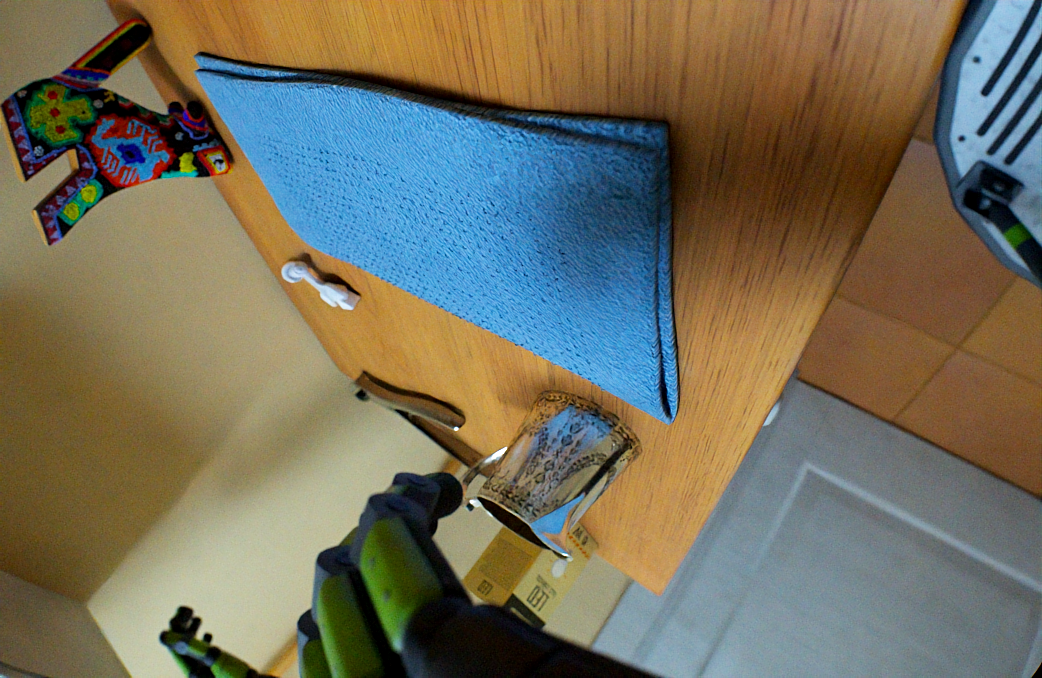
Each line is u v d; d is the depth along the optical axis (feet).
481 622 0.260
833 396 4.334
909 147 2.666
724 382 0.705
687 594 3.538
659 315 0.665
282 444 2.425
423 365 1.535
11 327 1.318
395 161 0.767
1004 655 2.930
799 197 0.453
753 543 3.686
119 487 1.808
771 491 3.896
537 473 0.949
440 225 0.826
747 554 3.646
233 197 1.567
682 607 3.491
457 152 0.656
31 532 1.573
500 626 0.259
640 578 1.707
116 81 1.290
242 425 2.180
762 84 0.405
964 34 1.565
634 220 0.549
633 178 0.510
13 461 1.449
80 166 1.028
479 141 0.615
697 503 1.025
